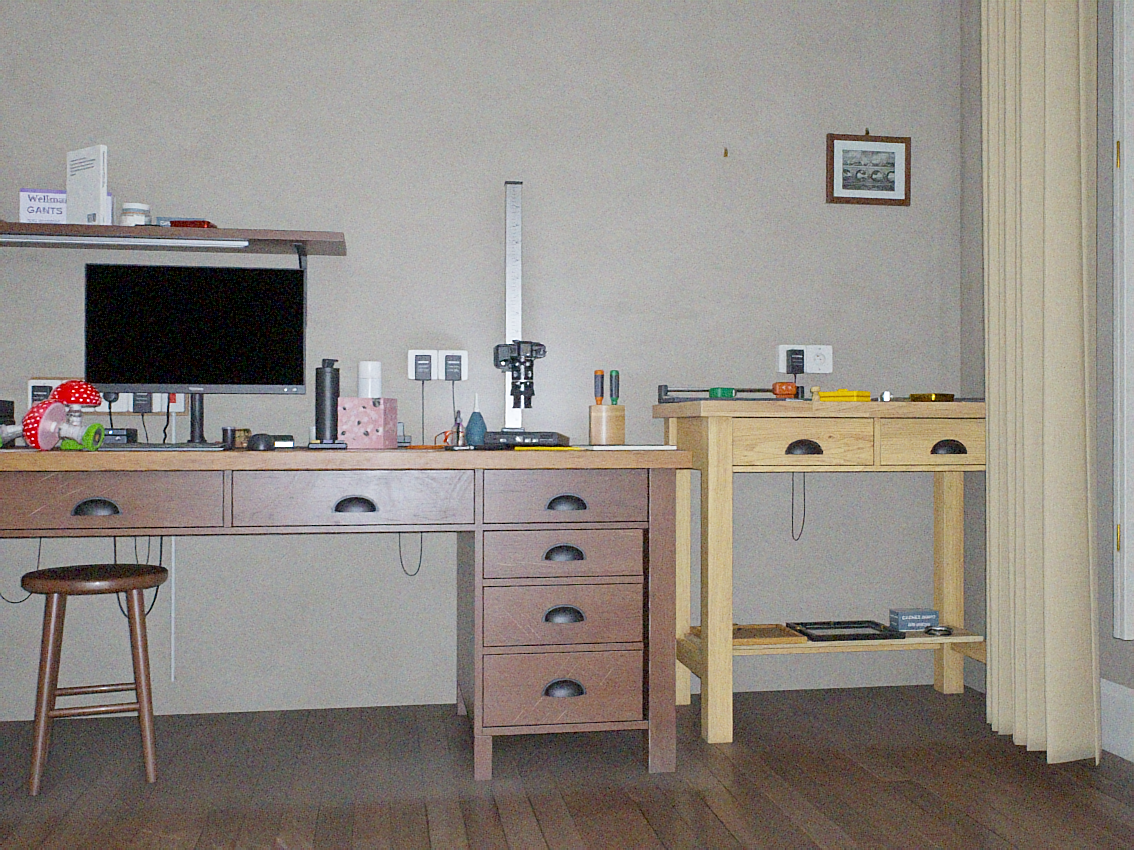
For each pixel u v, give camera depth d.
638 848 2.072
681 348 3.281
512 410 3.105
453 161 3.171
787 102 3.340
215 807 2.293
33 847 2.073
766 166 3.328
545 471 2.496
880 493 3.385
